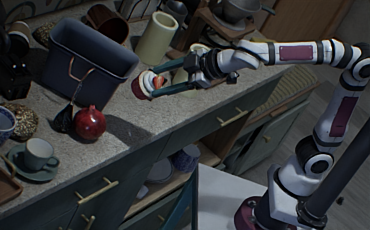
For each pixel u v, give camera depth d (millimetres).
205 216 2382
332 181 2186
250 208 2419
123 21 2411
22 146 1989
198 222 2352
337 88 2133
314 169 2257
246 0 2483
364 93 4883
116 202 2452
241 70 2676
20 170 1940
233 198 2491
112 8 2583
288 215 2255
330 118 2173
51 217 2137
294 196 2302
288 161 2314
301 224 2278
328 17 4735
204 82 2010
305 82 3696
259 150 3769
